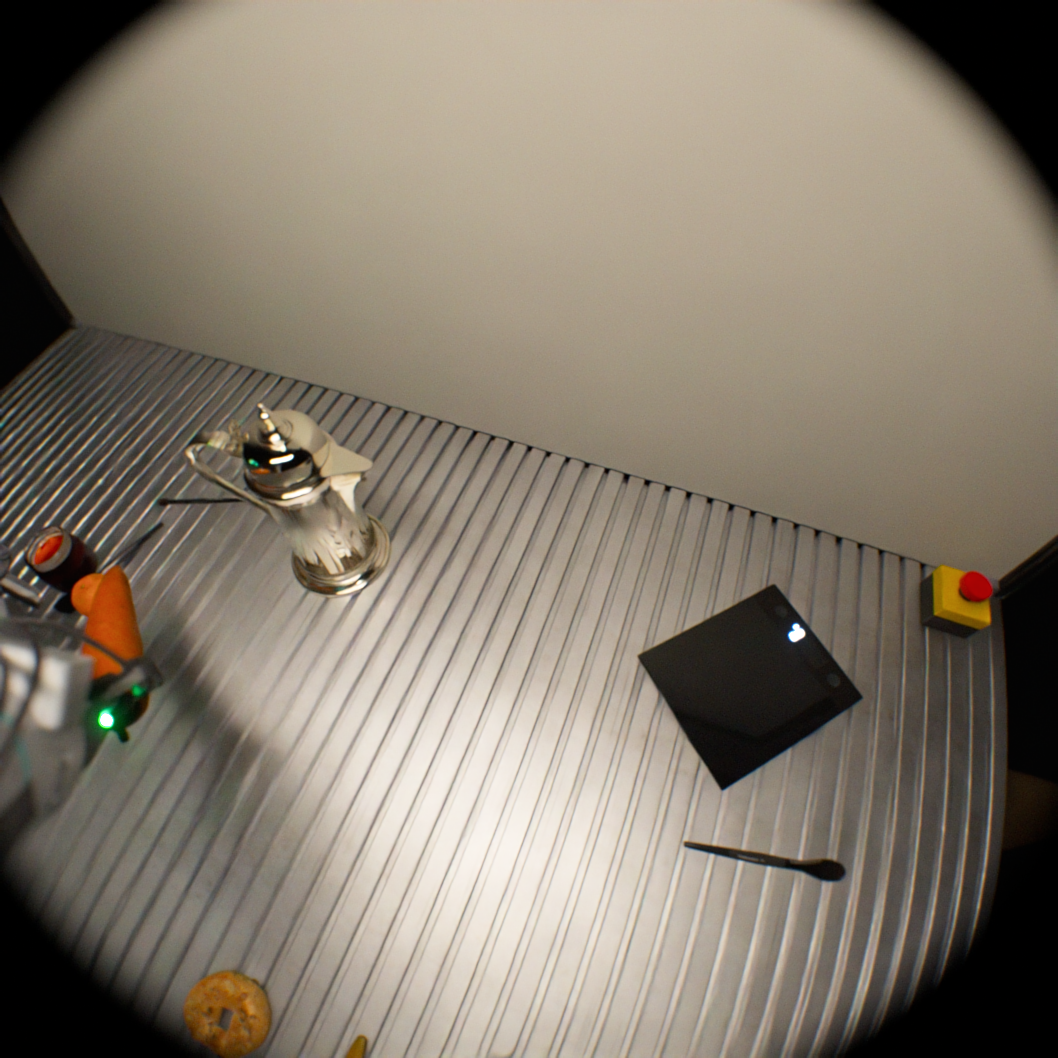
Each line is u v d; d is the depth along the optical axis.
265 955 0.499
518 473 0.849
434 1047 0.456
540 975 0.492
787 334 0.555
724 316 0.568
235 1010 0.449
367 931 0.514
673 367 0.645
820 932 0.503
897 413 0.573
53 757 0.254
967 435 0.555
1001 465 0.564
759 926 0.515
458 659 0.674
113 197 0.743
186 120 0.595
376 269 0.692
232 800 0.584
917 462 0.611
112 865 0.540
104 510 0.809
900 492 0.656
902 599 0.713
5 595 0.727
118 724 0.433
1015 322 0.442
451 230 0.606
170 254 0.807
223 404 0.937
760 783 0.590
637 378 0.679
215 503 0.821
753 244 0.496
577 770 0.601
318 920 0.519
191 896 0.527
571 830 0.567
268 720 0.635
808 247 0.477
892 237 0.438
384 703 0.646
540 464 0.845
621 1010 0.472
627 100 0.436
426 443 0.881
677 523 0.780
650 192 0.494
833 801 0.572
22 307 1.409
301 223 0.672
